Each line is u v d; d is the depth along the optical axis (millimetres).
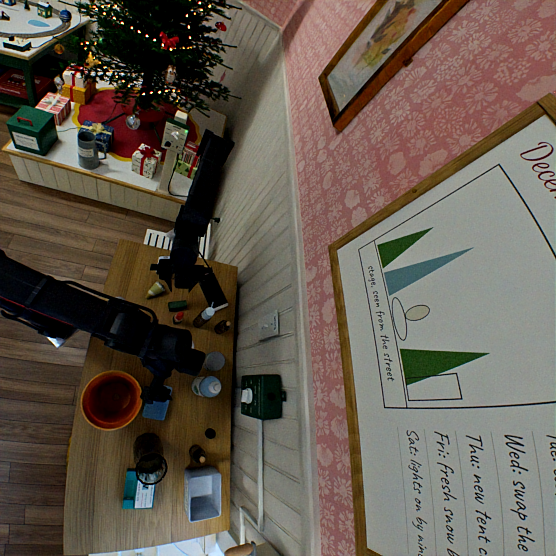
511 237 217
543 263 187
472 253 253
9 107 1298
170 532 493
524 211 208
